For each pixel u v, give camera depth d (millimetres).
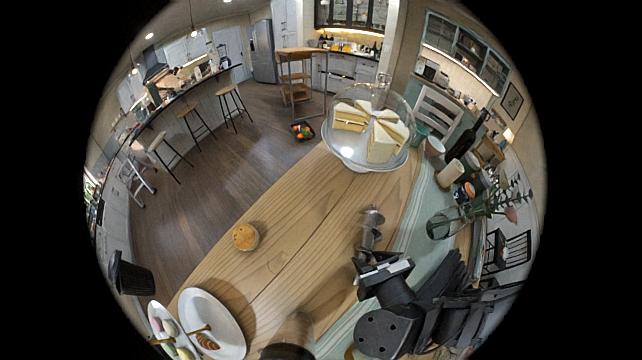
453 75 934
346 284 267
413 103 1573
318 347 167
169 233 913
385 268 175
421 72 1136
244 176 1334
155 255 715
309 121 1843
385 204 380
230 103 1835
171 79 1468
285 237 331
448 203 371
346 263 296
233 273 268
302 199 389
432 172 449
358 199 390
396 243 314
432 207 367
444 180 385
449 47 622
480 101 795
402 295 124
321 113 1971
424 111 1526
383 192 402
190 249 876
